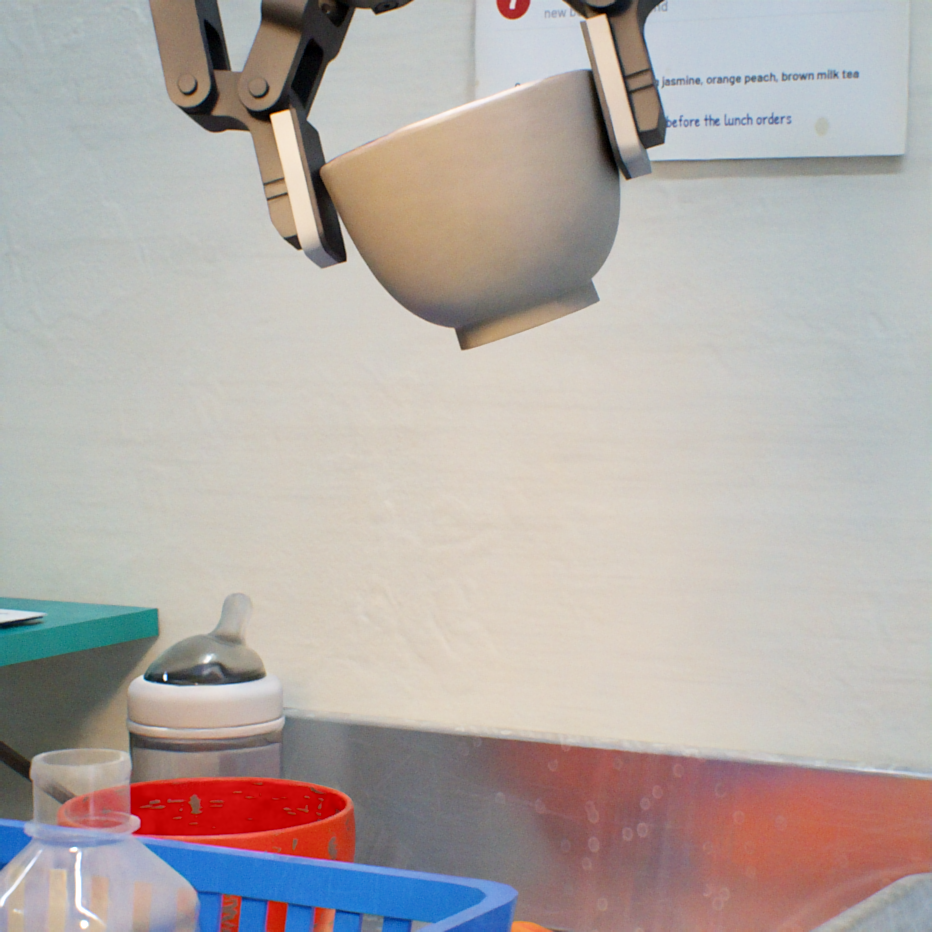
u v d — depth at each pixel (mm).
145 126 1235
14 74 1278
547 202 590
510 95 584
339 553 1190
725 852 1068
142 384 1246
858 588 1052
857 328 1045
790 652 1070
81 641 1194
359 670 1188
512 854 1124
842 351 1049
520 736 1119
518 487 1136
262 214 1201
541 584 1133
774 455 1068
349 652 1191
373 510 1178
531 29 1111
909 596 1040
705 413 1084
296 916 847
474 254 591
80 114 1256
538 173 588
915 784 1020
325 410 1189
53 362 1276
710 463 1084
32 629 1168
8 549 1300
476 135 583
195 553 1235
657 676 1104
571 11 1100
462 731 1135
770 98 1053
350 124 1171
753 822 1060
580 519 1120
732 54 1061
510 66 1118
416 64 1150
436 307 605
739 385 1075
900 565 1041
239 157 1206
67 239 1266
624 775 1091
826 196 1048
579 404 1116
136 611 1233
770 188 1061
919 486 1035
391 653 1178
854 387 1047
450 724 1148
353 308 1177
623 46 604
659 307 1093
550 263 596
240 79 619
